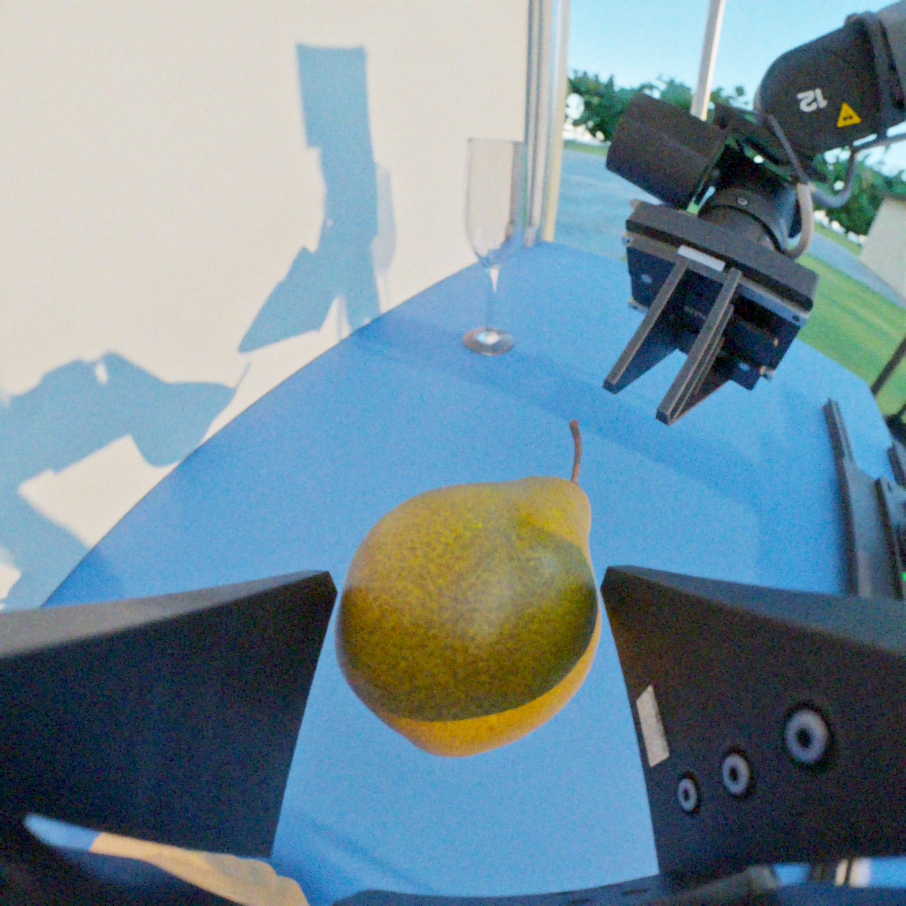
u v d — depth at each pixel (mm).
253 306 300
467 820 137
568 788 145
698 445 301
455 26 260
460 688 70
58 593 204
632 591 72
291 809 136
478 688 69
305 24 162
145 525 255
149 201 172
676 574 66
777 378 378
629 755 152
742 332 140
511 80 390
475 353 391
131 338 214
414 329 427
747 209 127
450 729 70
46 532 192
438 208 437
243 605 55
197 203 205
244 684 51
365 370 376
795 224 144
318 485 282
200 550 243
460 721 70
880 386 847
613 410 331
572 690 79
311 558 242
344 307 396
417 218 417
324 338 394
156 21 91
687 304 156
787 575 210
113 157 131
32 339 143
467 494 97
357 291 401
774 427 316
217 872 100
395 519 97
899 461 255
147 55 103
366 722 174
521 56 369
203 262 237
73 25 61
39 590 191
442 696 70
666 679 52
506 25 306
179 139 161
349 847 124
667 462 289
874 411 343
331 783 149
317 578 87
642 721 58
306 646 77
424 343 406
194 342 265
